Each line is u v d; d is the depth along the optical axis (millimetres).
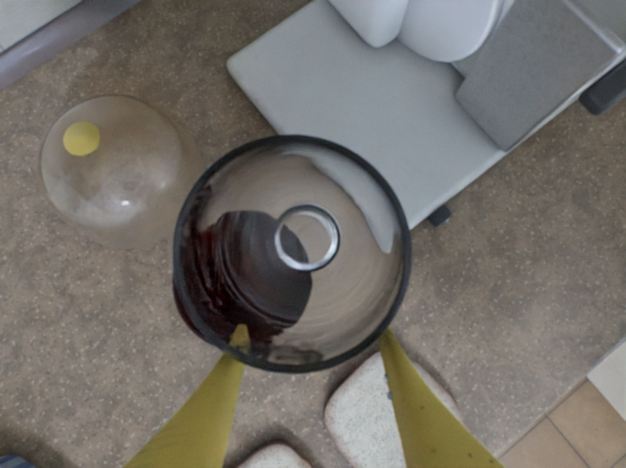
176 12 487
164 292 423
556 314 412
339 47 441
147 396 404
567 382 400
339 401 389
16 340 416
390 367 136
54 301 423
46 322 419
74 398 404
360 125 423
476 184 440
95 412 402
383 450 380
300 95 431
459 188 412
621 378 992
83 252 433
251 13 485
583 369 402
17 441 398
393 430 383
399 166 414
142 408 402
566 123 451
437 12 362
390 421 384
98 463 393
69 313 420
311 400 400
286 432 395
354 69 435
